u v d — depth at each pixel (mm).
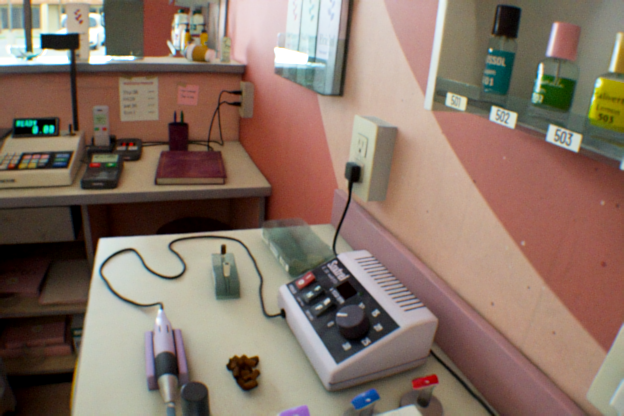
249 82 1449
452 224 494
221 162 1306
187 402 288
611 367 264
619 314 291
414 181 567
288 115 1070
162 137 1543
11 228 1003
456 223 487
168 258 617
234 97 1582
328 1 752
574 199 333
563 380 340
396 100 599
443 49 357
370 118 638
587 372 316
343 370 393
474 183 455
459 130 475
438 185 517
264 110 1292
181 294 538
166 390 351
